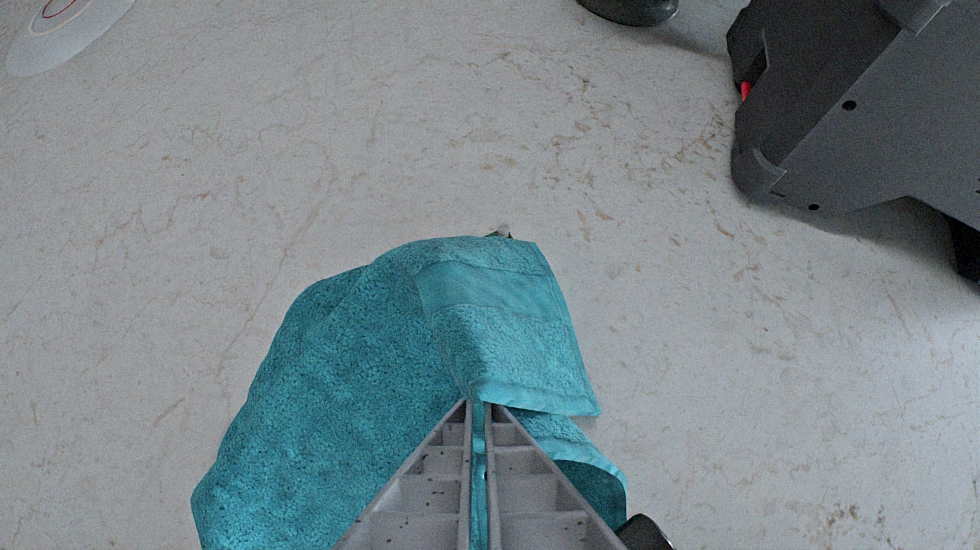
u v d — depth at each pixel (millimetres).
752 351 252
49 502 197
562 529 83
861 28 155
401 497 98
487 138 301
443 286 188
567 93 320
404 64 327
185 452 218
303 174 287
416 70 325
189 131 300
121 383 229
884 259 282
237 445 198
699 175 298
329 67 325
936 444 230
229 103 311
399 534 82
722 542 211
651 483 224
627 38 350
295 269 262
